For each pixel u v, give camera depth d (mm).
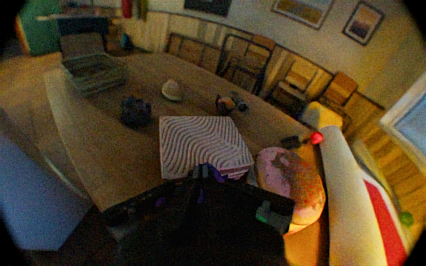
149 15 2333
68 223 436
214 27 1864
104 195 170
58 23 920
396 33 678
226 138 246
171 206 65
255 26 1566
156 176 227
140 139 274
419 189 309
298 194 186
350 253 137
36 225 265
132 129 287
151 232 51
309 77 1428
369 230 145
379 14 697
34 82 1099
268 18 1422
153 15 2285
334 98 1376
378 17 719
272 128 478
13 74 1027
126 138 264
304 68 1424
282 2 1215
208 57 2122
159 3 2057
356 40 984
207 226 57
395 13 587
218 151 218
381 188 424
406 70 603
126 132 275
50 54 1800
